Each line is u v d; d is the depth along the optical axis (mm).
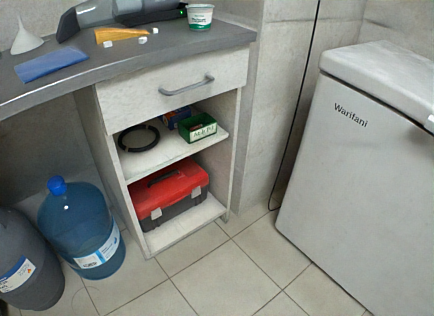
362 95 605
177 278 1029
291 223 1071
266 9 649
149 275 1030
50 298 814
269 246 1154
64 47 533
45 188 971
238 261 1097
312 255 1038
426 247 587
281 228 1144
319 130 770
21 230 701
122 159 791
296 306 941
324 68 659
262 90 841
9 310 818
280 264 1086
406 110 519
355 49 696
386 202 662
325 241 940
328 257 959
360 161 691
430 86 550
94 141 788
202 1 812
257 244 1162
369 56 660
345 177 757
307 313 916
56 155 933
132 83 527
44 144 874
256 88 818
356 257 834
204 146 862
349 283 909
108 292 955
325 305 937
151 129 894
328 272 992
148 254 970
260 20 670
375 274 782
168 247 1126
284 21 718
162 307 930
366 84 579
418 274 631
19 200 908
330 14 835
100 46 537
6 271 613
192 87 588
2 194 840
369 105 601
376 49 735
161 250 1013
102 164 845
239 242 1169
